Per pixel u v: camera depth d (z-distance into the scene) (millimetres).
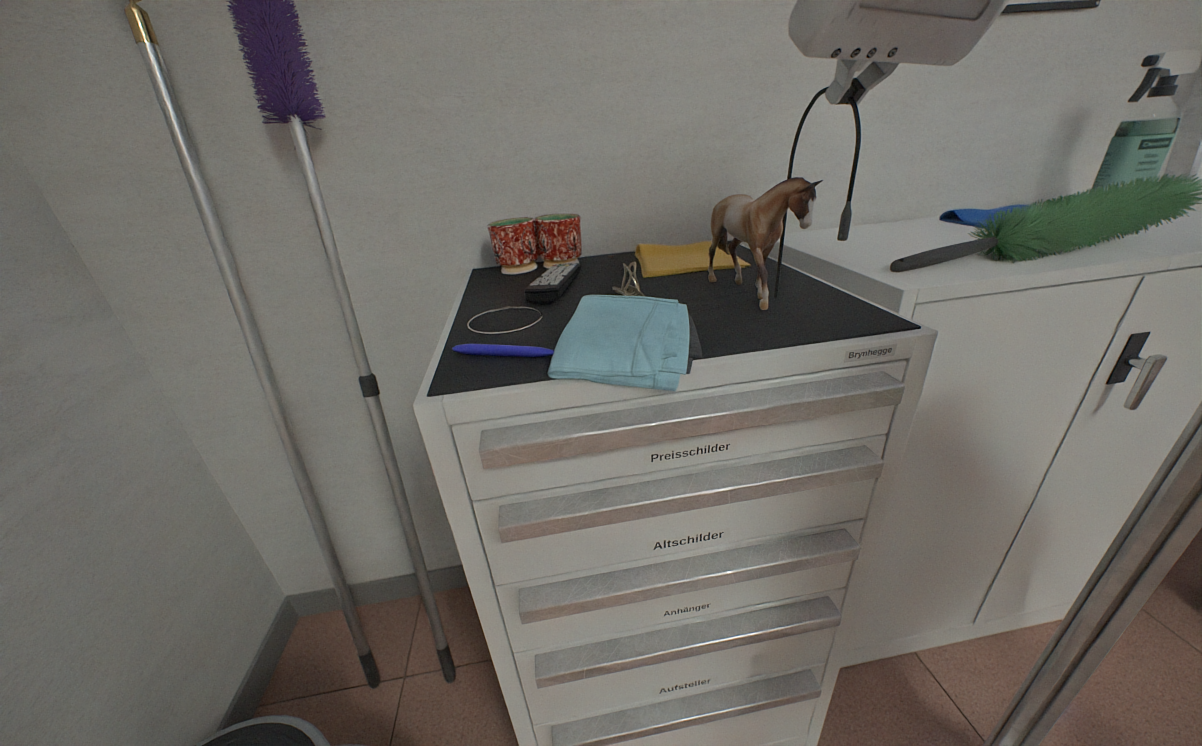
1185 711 936
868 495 605
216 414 991
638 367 455
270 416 1012
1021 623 1094
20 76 700
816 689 755
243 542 1123
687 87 849
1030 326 682
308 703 1077
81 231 803
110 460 821
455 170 851
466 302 714
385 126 803
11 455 675
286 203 832
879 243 852
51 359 747
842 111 910
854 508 612
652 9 786
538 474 503
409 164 835
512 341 559
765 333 524
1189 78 991
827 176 965
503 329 598
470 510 512
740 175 936
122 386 864
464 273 938
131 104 736
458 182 860
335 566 978
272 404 851
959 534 890
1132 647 1052
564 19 774
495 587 577
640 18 790
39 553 692
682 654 645
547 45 786
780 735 879
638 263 850
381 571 1269
